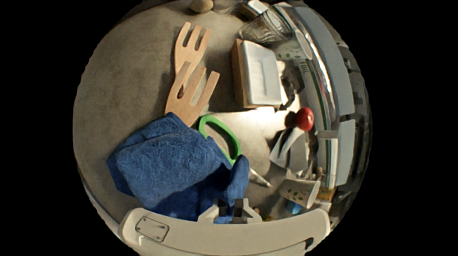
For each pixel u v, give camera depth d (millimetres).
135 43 153
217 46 234
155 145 141
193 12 199
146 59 170
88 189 175
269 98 254
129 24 131
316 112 418
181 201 173
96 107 129
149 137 160
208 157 167
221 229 93
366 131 1099
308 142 410
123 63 149
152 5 129
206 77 226
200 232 88
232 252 67
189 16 197
